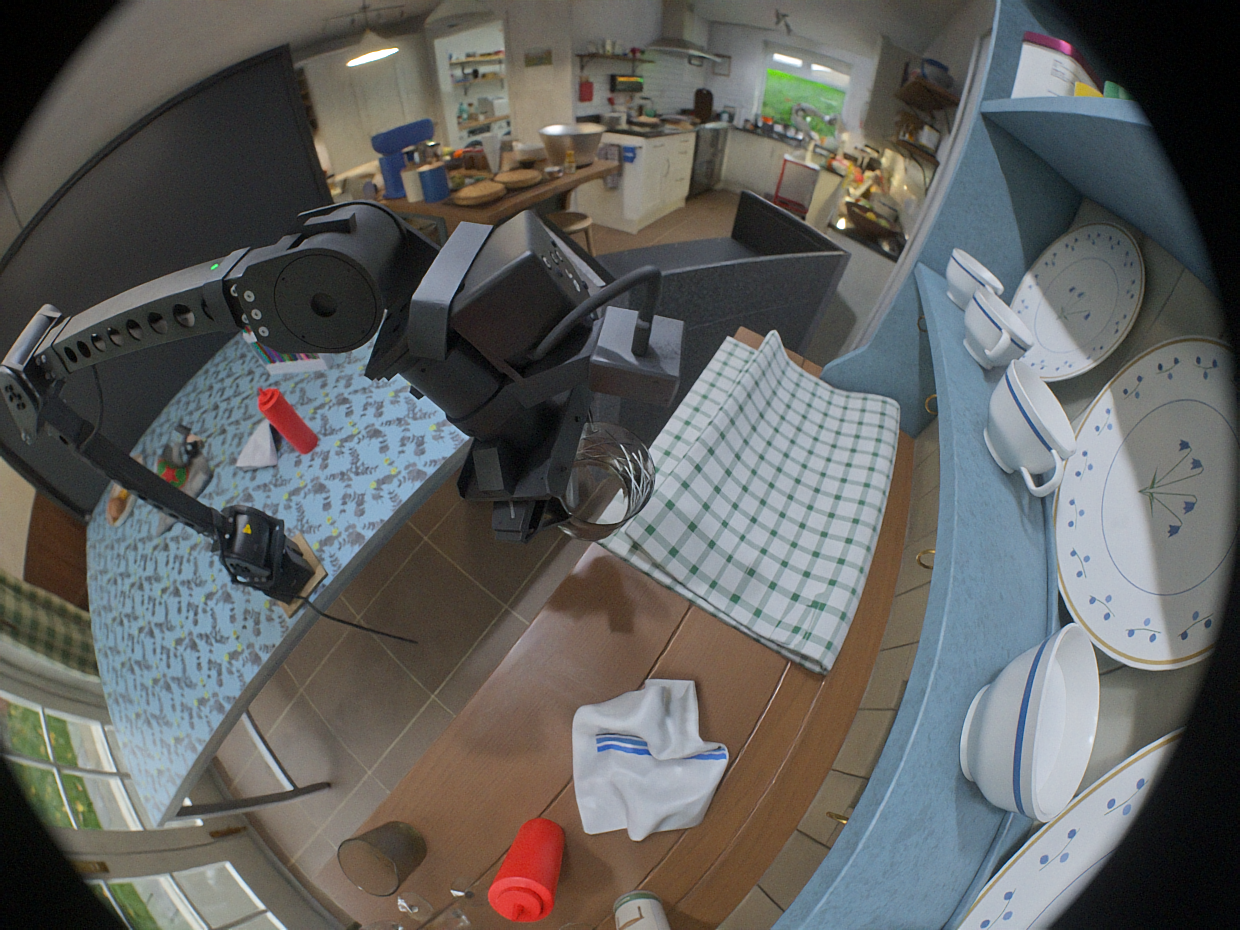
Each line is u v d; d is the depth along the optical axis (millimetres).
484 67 2931
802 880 181
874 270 1237
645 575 471
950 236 308
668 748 311
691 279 876
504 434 231
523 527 237
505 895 152
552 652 419
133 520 540
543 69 1872
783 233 1225
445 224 1276
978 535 150
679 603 450
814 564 441
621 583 466
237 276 114
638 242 2765
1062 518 131
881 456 492
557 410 255
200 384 824
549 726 369
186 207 521
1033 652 70
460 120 3110
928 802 75
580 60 1790
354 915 169
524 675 403
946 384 226
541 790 324
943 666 114
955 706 100
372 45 885
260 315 124
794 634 389
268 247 130
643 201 2610
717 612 437
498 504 258
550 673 405
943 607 133
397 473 632
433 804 303
